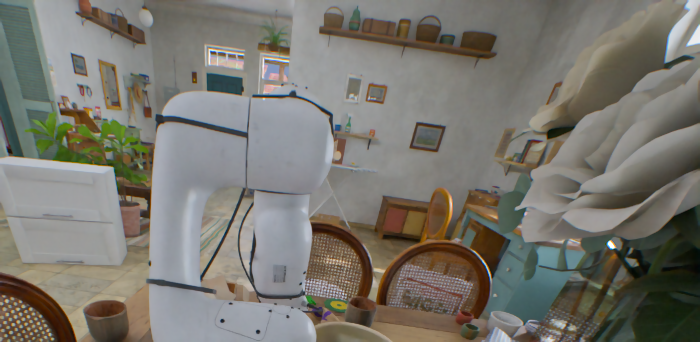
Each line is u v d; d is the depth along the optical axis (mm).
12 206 2501
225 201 5732
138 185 3689
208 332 311
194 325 309
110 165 3285
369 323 891
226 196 6107
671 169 122
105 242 2796
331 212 5264
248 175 319
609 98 220
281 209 434
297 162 309
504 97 4309
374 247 4473
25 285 697
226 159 305
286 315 328
